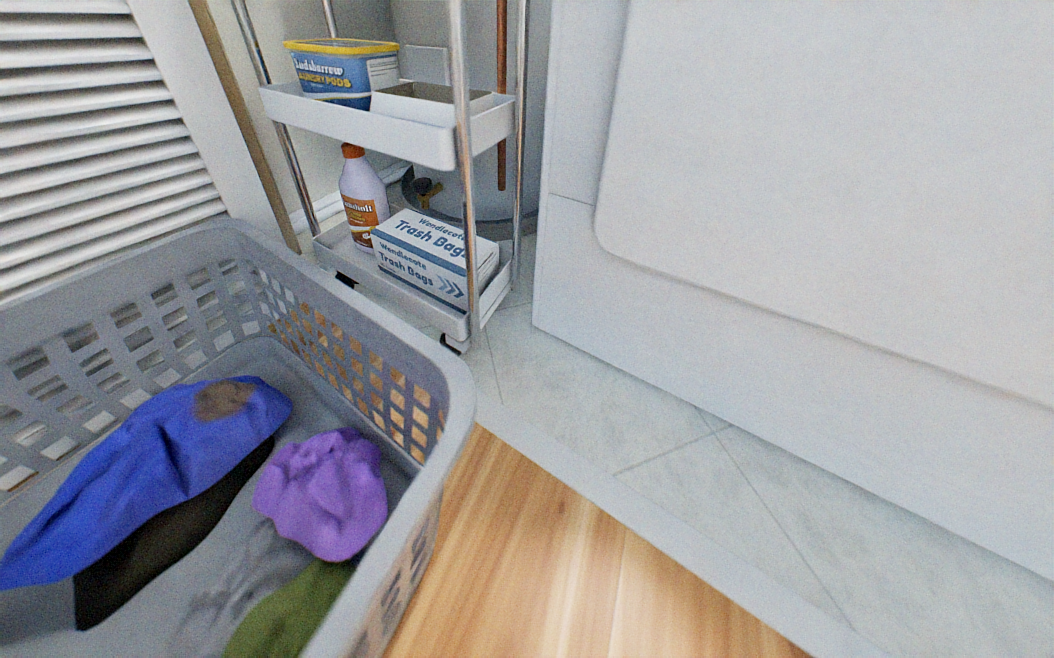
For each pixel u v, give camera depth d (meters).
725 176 0.304
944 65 0.212
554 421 0.484
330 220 0.935
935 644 0.317
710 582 0.348
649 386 0.533
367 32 0.922
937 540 0.381
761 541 0.377
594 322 0.524
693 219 0.336
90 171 0.380
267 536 0.330
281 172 0.803
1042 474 0.308
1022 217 0.222
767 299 0.331
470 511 0.395
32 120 0.347
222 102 0.461
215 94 0.453
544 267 0.530
